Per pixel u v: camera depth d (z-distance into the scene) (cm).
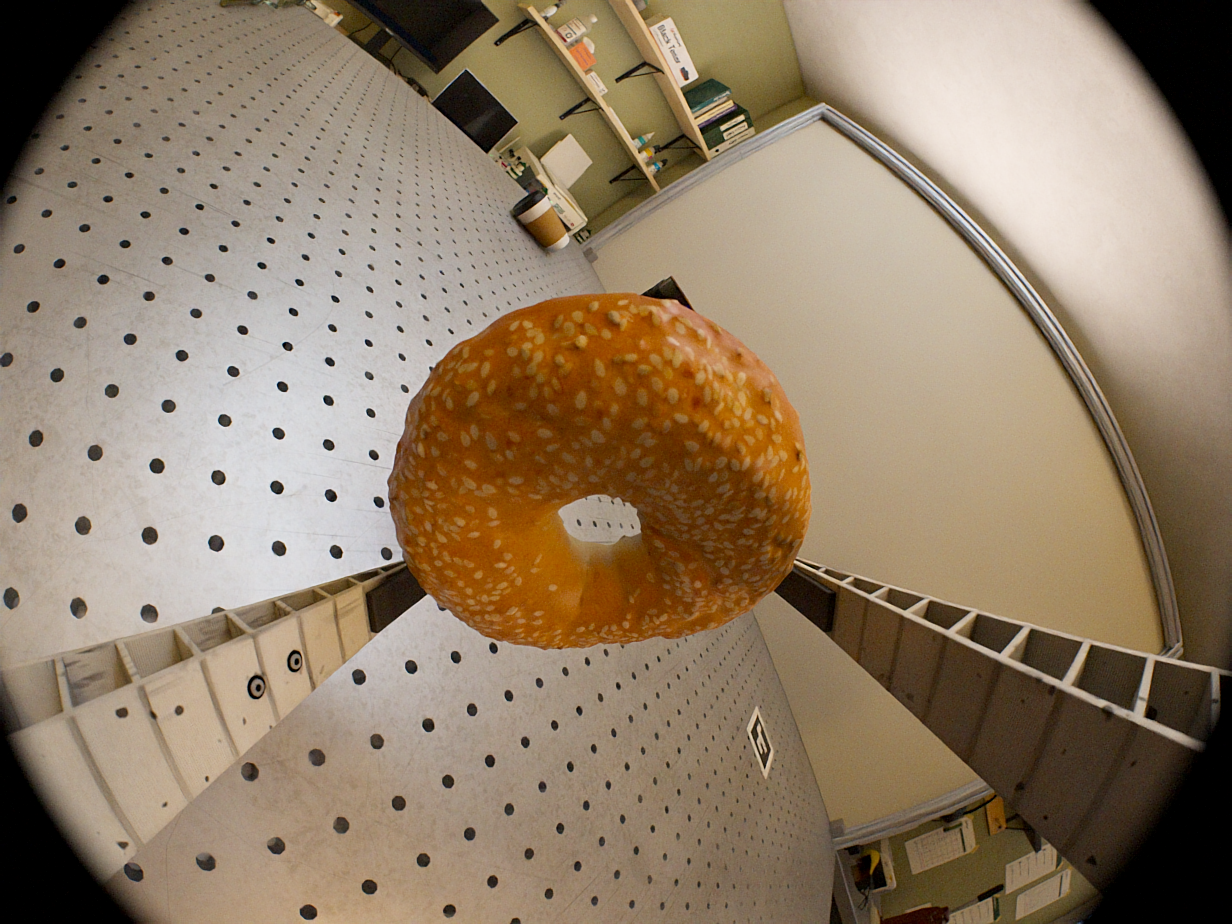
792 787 43.1
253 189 15.5
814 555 64.6
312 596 6.2
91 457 6.4
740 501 6.1
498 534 6.8
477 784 13.3
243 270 14.0
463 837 11.1
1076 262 67.1
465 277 35.3
